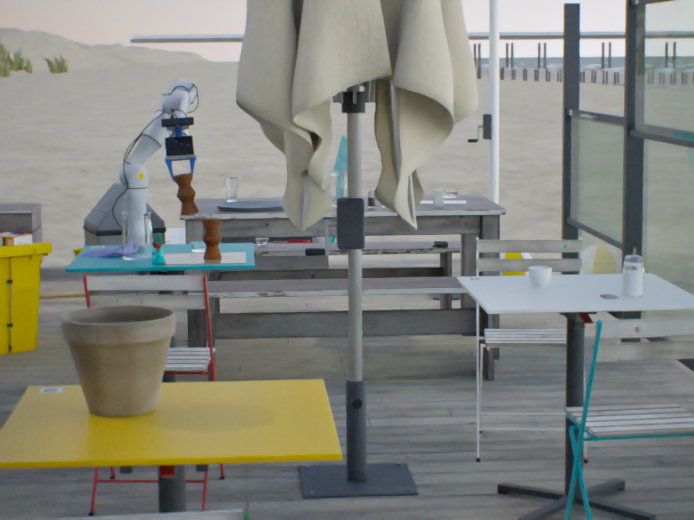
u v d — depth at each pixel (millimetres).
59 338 8288
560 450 5823
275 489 5334
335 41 4869
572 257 9269
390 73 4917
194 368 5184
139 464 2920
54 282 10373
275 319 7120
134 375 3234
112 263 5739
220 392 3497
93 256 5936
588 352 7753
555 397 6728
